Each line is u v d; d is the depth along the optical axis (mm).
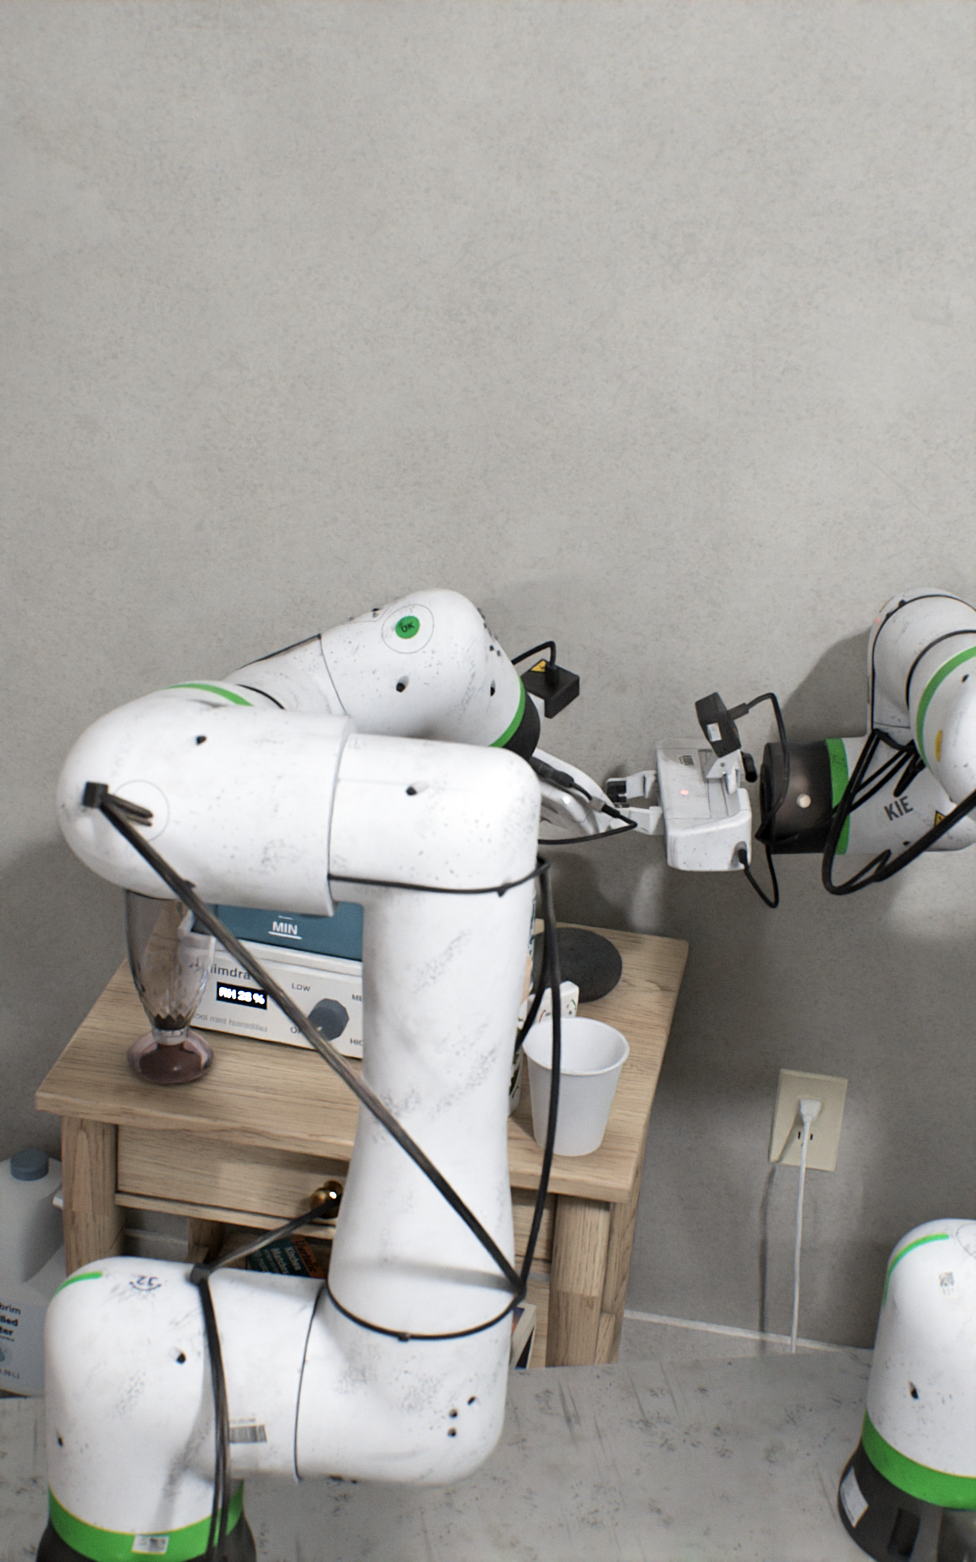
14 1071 2701
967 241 2140
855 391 2214
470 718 1918
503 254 2219
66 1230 2180
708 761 2160
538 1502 1823
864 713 2343
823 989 2476
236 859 1457
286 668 1864
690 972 2496
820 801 2119
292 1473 1602
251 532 2379
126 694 2478
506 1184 1574
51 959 2630
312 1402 1585
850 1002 2477
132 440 2361
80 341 2328
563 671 2095
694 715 2376
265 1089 2128
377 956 1497
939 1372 1709
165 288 2290
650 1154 2597
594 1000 2303
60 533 2416
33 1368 2587
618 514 2304
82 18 2198
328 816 1446
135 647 2454
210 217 2254
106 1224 2169
